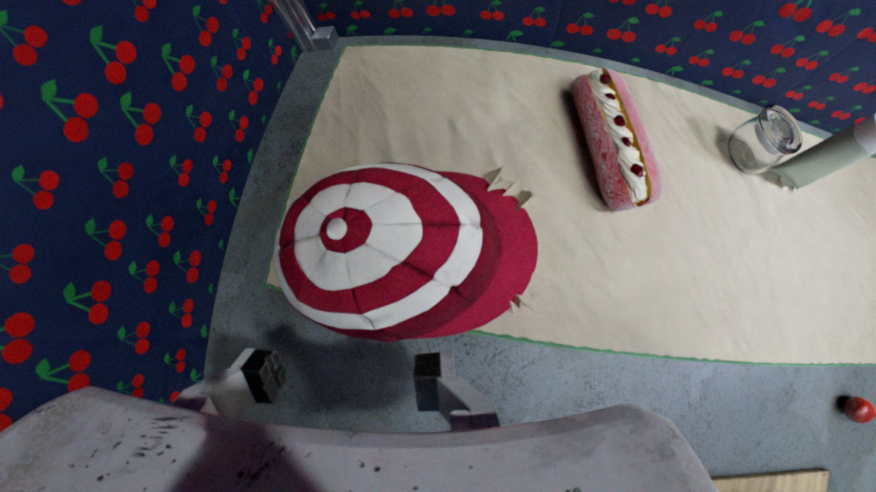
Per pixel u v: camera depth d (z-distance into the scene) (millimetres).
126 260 212
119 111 183
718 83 329
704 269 289
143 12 175
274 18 343
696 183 314
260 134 384
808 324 250
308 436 66
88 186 168
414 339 308
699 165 319
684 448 52
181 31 219
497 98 365
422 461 60
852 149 187
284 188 365
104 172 181
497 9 336
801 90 270
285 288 253
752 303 270
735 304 274
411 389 296
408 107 373
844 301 247
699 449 240
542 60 375
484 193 319
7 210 111
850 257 258
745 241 289
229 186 345
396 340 294
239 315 332
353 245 216
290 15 347
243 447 59
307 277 229
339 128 377
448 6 345
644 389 268
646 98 348
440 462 60
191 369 297
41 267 136
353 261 215
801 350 244
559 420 69
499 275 294
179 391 275
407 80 385
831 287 255
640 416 64
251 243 352
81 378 163
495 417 81
